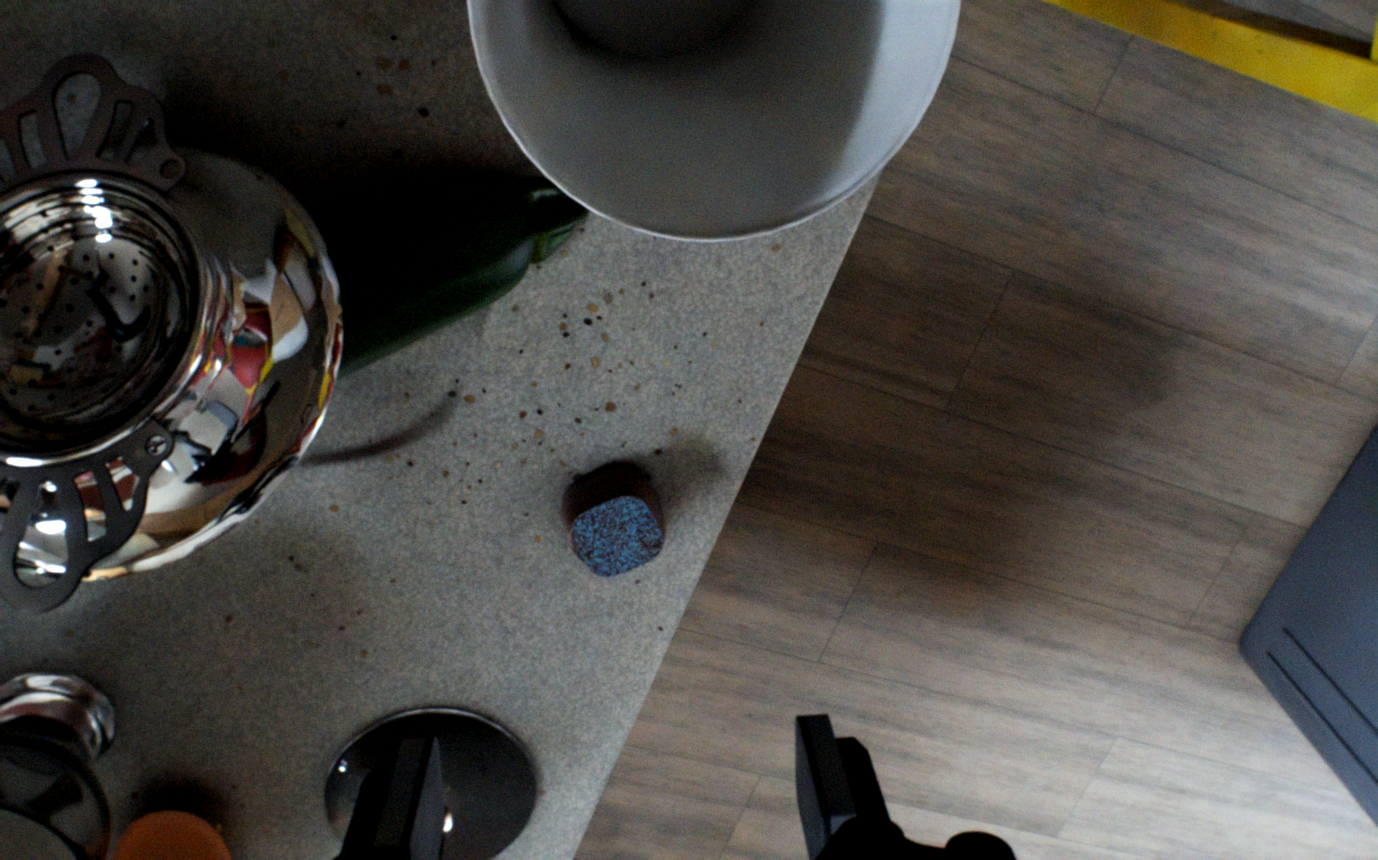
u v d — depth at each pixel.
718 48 0.332
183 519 0.293
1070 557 1.578
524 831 0.445
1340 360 1.518
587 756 0.436
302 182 0.340
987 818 1.741
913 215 1.356
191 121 0.330
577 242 0.359
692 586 0.414
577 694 0.424
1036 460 1.510
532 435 0.382
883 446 1.469
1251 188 1.405
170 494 0.291
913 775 1.687
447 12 0.328
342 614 0.397
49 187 0.297
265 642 0.397
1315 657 1.541
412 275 0.317
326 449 0.373
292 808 0.425
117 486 0.285
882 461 1.477
